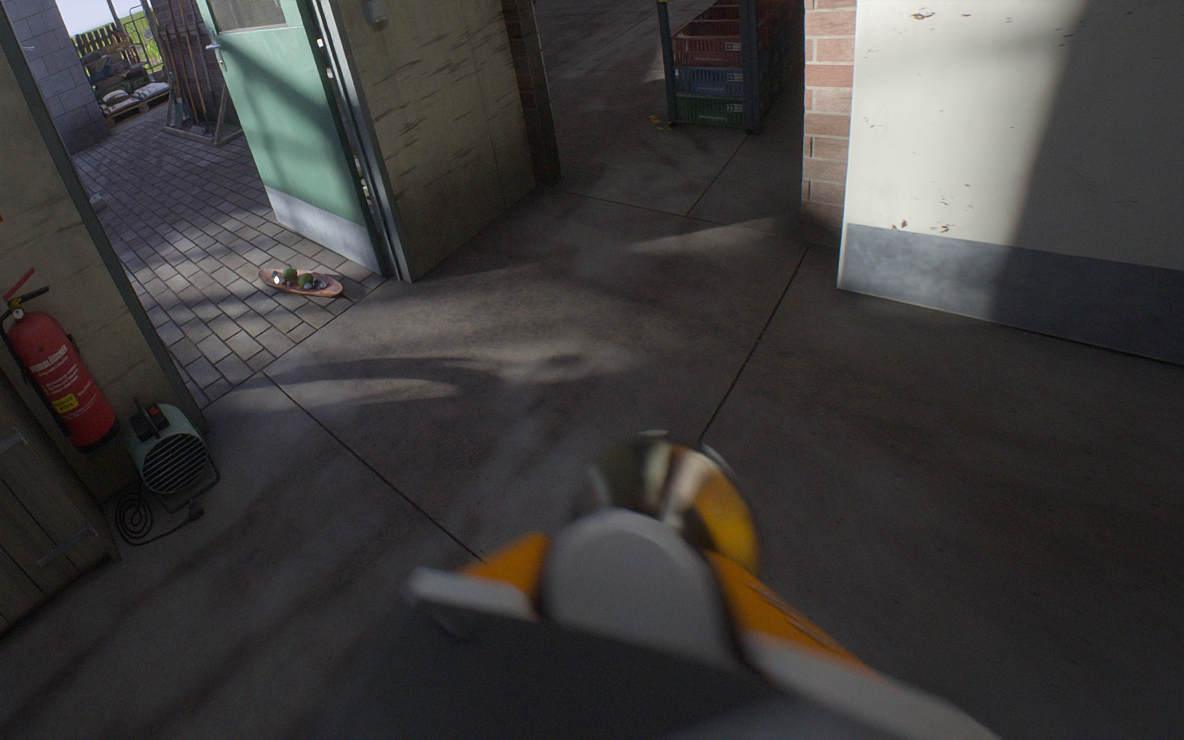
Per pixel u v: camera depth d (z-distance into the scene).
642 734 0.058
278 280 2.569
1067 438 1.053
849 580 0.934
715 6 2.941
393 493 1.418
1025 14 1.032
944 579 0.912
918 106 1.199
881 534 0.979
